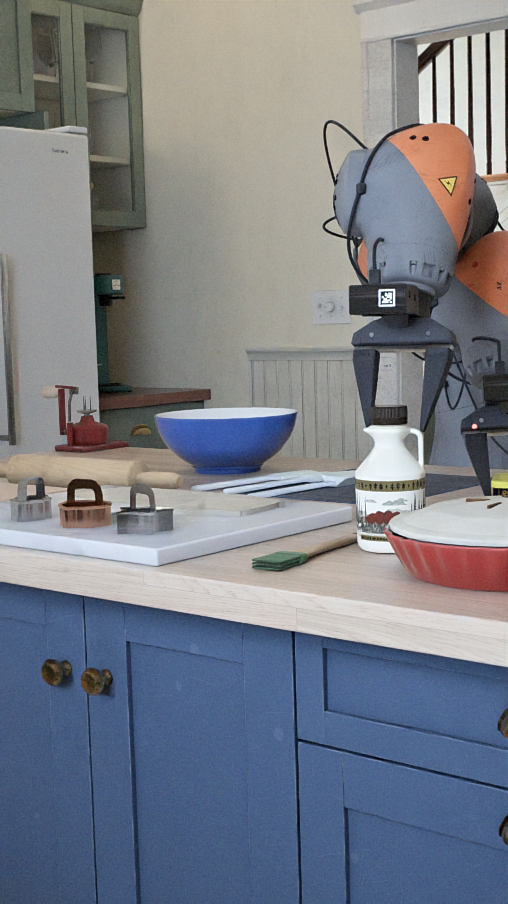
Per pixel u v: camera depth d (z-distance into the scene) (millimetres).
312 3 4426
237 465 2234
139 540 1491
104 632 1604
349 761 1379
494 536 1247
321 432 4580
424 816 1323
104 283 4762
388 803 1351
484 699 1273
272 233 4636
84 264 4167
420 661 1308
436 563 1276
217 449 2193
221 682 1497
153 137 4958
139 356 5123
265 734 1451
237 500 1737
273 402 4706
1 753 1774
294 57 4497
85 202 4158
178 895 1578
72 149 4107
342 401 4507
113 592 1454
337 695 1390
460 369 2262
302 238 4553
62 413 2789
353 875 1401
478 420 1706
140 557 1449
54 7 4624
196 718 1529
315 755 1407
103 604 1600
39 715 1714
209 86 4755
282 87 4543
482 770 1274
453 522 1289
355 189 1519
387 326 1514
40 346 4046
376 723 1351
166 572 1403
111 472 1994
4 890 1801
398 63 4250
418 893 1348
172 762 1562
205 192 4819
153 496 1529
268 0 4544
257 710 1455
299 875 1442
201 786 1535
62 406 2788
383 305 1429
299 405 4631
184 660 1532
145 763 1592
